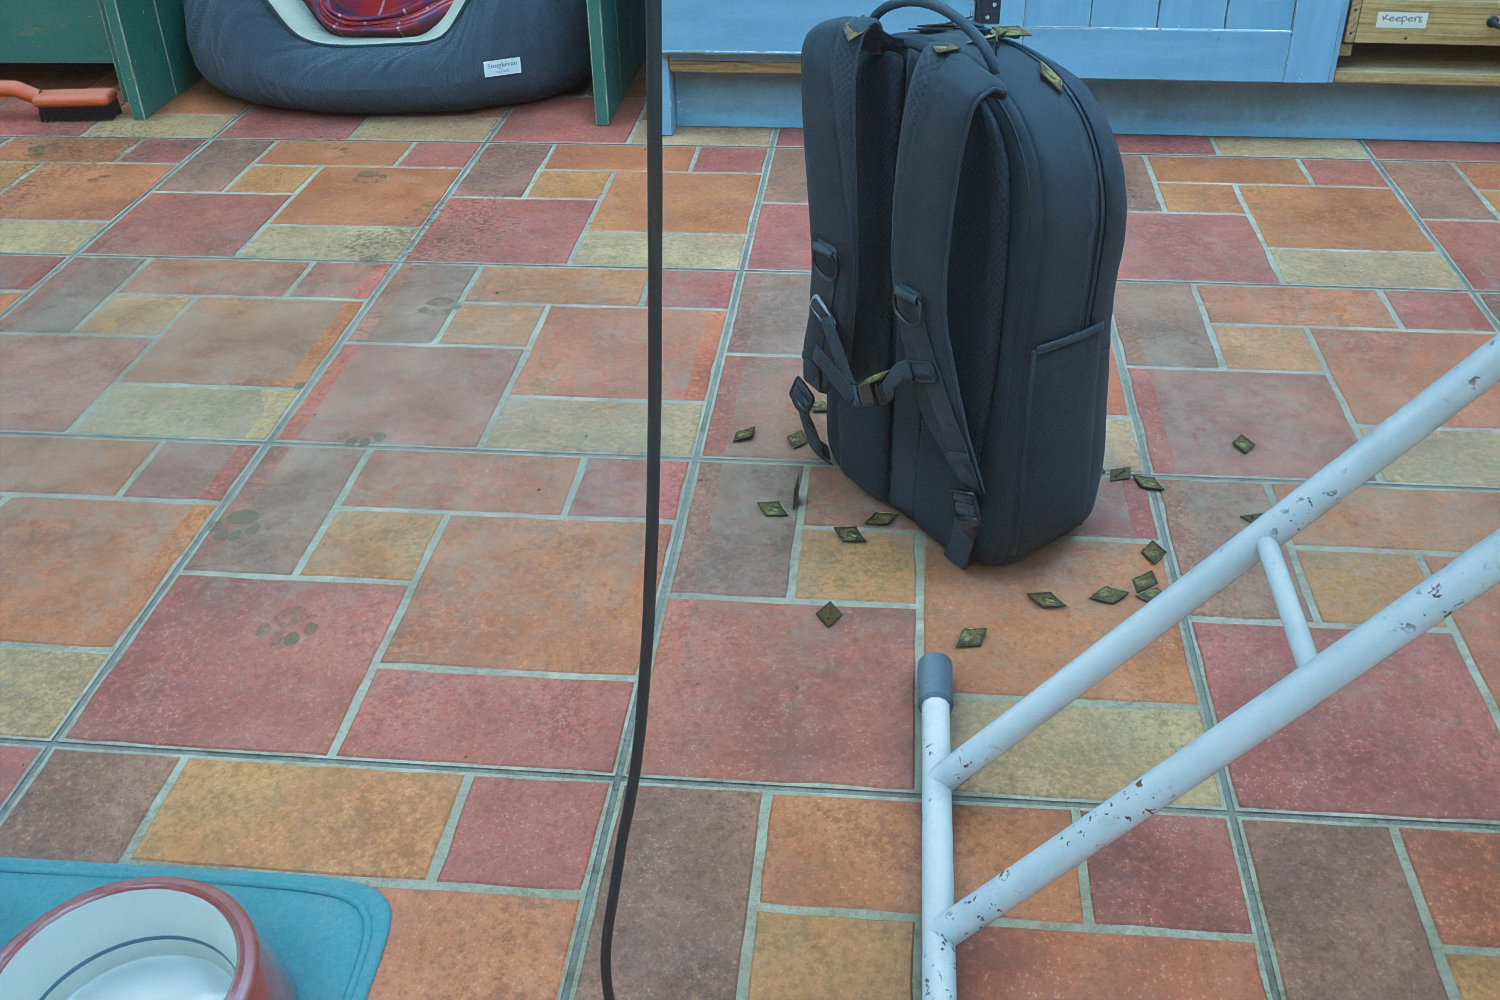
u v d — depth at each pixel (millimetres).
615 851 739
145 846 1008
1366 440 837
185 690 1147
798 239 1876
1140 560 1273
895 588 1245
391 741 1094
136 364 1616
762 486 1384
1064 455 1192
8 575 1282
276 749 1089
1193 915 942
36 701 1138
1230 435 1448
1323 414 1480
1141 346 1612
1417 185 2004
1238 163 2083
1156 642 1178
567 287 1765
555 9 2264
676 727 1102
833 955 921
